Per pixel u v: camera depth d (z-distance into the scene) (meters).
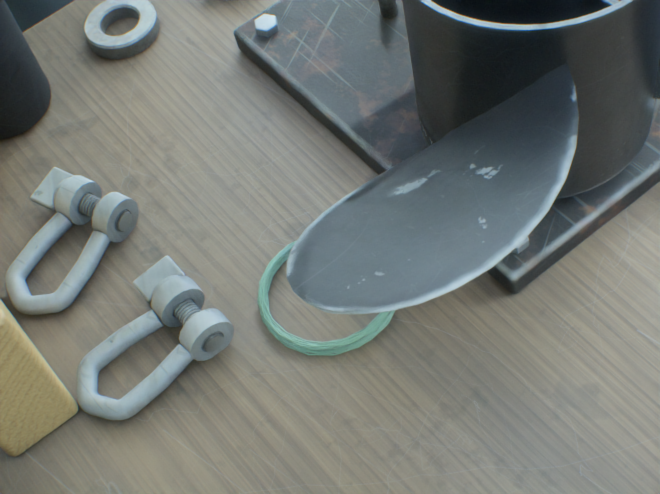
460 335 0.513
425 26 0.453
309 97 0.585
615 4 0.418
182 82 0.625
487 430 0.486
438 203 0.436
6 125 0.609
